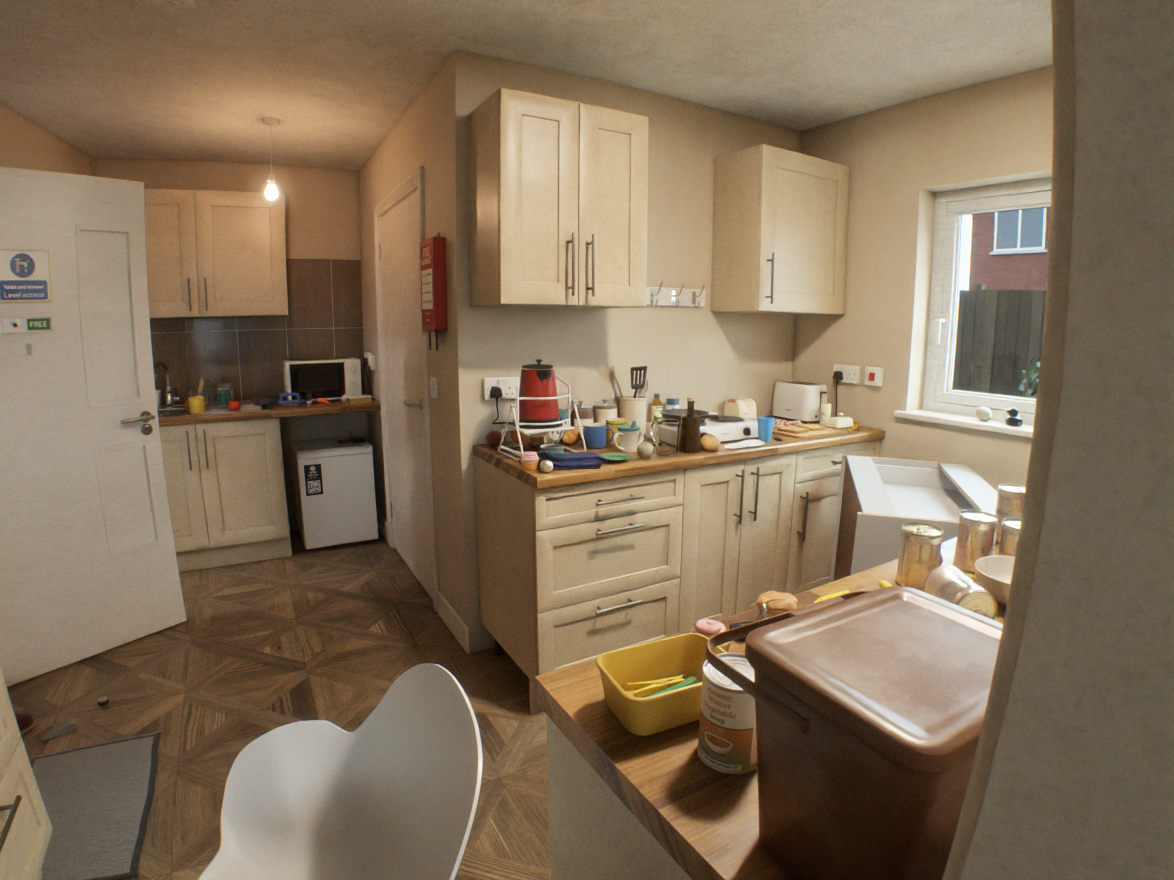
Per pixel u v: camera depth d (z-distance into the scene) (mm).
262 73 2234
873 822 399
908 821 379
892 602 574
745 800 592
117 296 2328
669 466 2180
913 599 577
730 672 505
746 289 2714
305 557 3563
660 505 2212
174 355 3512
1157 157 183
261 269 3432
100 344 2289
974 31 1828
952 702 409
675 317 2834
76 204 2120
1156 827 192
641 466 2117
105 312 2293
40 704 1945
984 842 255
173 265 3185
